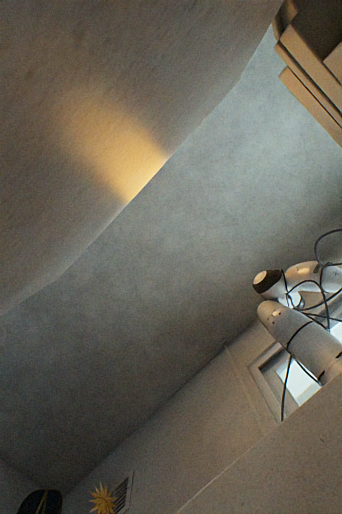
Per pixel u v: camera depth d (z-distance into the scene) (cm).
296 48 48.3
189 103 35.3
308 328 75.6
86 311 153.7
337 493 37.2
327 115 55.0
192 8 16.4
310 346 72.2
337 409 44.0
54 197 21.7
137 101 20.5
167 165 140.1
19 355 158.4
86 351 157.7
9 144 12.2
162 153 47.9
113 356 158.1
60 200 23.4
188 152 139.0
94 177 26.1
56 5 8.9
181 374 159.6
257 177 140.8
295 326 76.9
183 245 146.9
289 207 143.2
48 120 13.2
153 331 155.4
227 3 20.3
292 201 142.7
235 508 45.3
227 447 104.3
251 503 43.9
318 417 45.4
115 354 157.9
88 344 157.0
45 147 14.9
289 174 140.5
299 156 139.0
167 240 146.6
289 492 41.0
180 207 143.6
